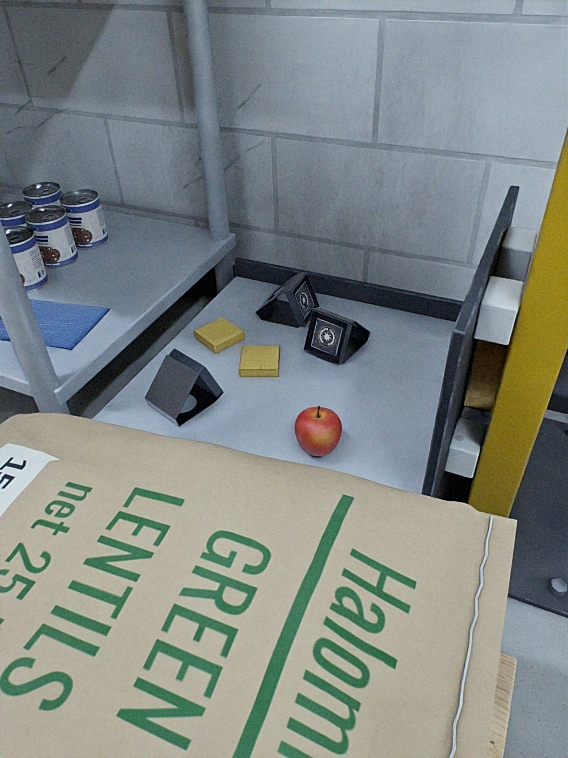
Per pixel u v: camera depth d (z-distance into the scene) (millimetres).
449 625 396
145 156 1257
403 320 1060
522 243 745
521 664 722
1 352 928
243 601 379
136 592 388
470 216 1038
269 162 1141
